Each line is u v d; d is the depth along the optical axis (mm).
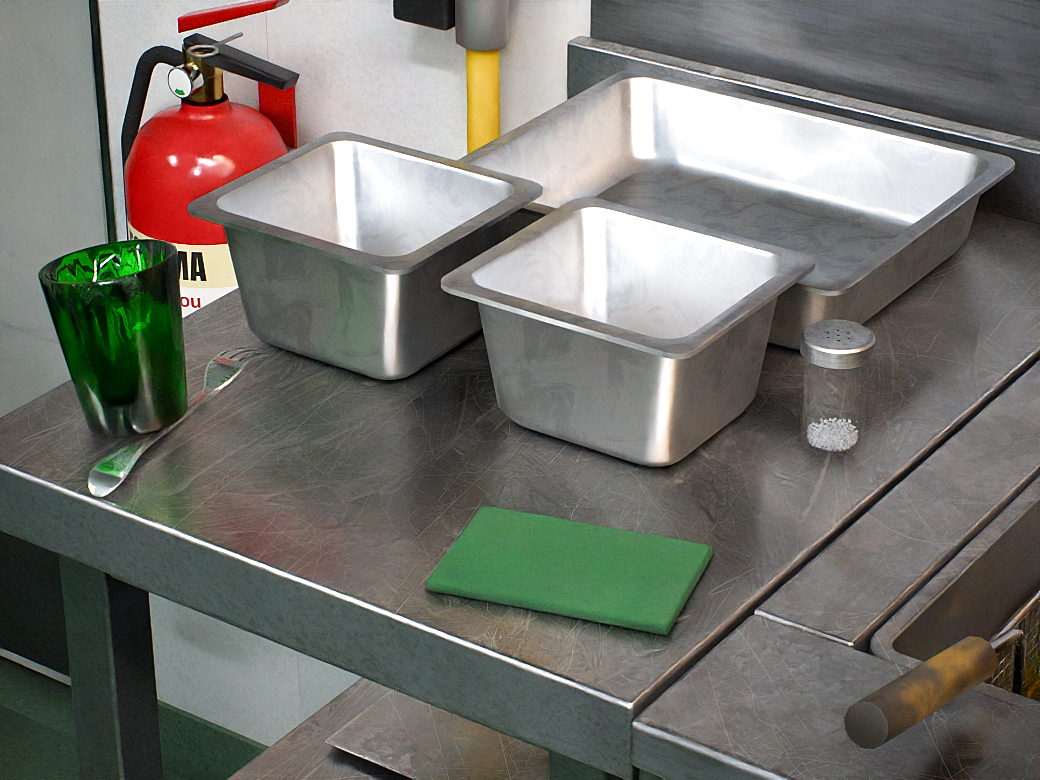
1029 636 1602
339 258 1612
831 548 1493
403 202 1762
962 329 1741
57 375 2748
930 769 1304
